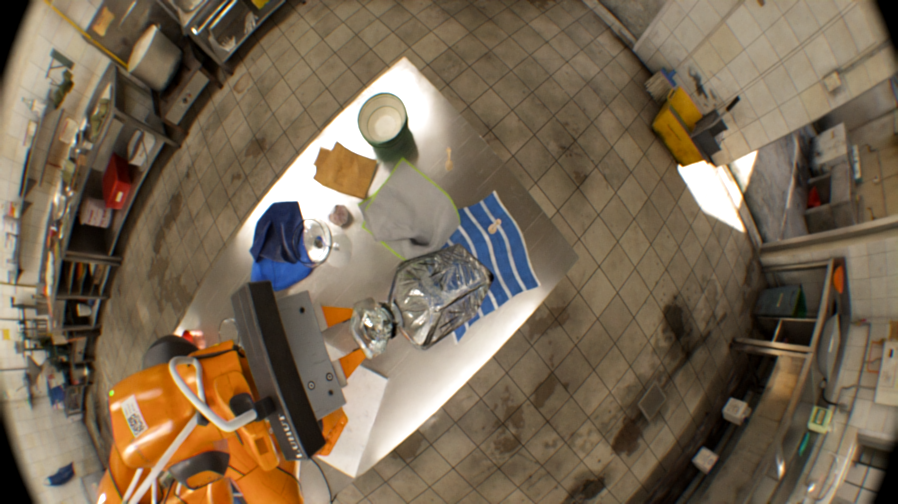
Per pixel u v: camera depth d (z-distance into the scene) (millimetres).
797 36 493
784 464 667
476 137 806
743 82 1052
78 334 1123
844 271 652
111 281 1562
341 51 1724
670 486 1293
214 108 1700
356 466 702
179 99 1404
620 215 1622
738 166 1672
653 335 1554
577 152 1656
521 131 1666
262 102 1694
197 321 752
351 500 1454
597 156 1656
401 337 756
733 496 733
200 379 176
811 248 1002
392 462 1486
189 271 1581
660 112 1564
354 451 707
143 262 1584
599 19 1768
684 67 1430
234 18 1513
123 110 1013
